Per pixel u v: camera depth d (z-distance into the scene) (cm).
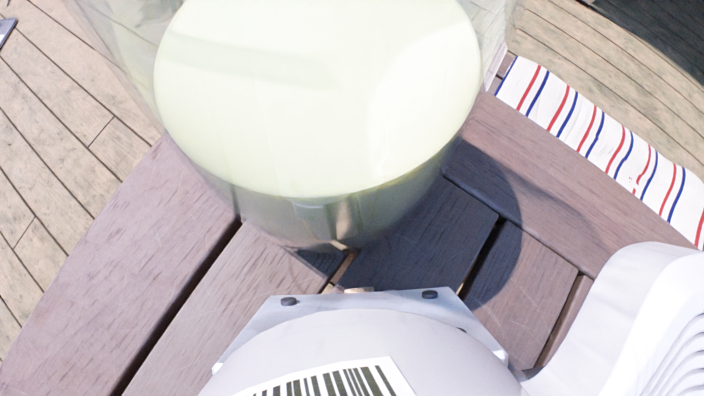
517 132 23.3
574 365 5.6
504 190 21.9
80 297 18.6
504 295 19.9
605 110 113.9
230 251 20.1
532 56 119.1
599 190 22.3
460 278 20.2
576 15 129.1
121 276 19.2
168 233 20.2
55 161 99.0
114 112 105.2
